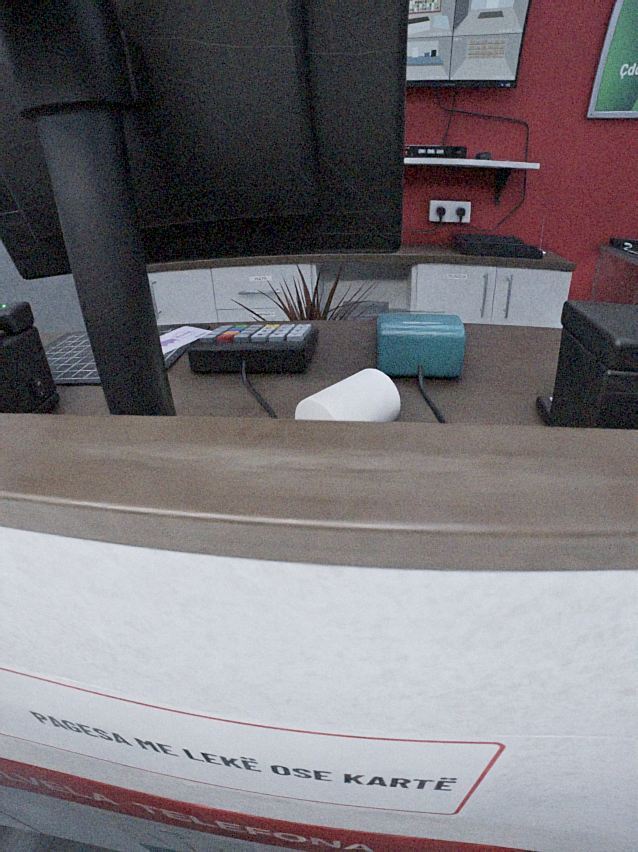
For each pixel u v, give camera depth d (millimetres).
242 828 410
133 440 172
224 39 199
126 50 192
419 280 1567
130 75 199
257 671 187
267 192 268
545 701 177
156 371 267
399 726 204
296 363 519
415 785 257
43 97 167
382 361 490
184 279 1676
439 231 1707
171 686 212
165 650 189
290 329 581
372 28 204
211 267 1638
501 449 154
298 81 214
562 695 173
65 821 604
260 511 133
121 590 167
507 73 1281
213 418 184
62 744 329
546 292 1513
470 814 289
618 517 120
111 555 155
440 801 274
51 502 142
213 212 282
